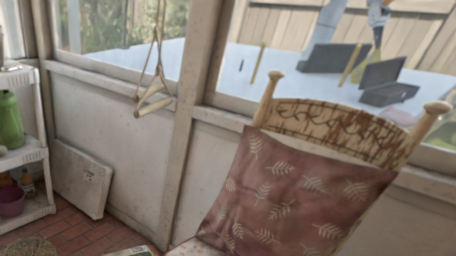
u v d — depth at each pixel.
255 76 1.590
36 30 1.823
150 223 1.841
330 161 0.810
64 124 2.080
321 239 0.835
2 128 1.665
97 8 1.520
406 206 0.896
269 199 0.875
